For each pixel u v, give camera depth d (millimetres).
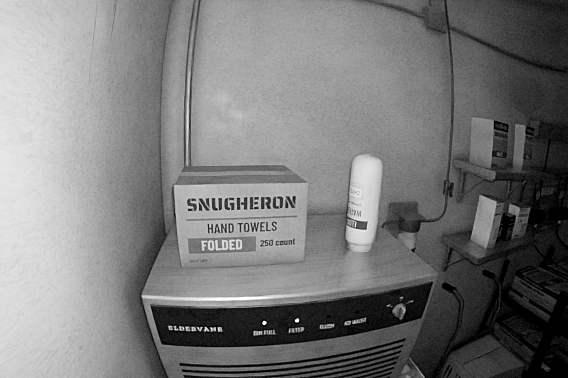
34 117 231
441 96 1103
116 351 406
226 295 568
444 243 1281
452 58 1034
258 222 675
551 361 1286
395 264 717
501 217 1116
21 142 215
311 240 863
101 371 334
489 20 1067
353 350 665
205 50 900
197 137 964
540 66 1183
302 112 1013
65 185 314
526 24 1115
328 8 938
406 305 655
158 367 649
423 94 1084
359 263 726
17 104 208
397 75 1046
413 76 1059
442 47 1054
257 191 658
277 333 598
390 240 870
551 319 1112
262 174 753
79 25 294
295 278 651
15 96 206
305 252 784
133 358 483
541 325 1169
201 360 588
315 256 762
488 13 1058
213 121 963
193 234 645
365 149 1088
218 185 635
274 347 613
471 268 1382
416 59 1045
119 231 541
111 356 380
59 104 280
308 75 986
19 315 209
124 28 464
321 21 947
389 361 713
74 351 279
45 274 246
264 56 943
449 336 1512
